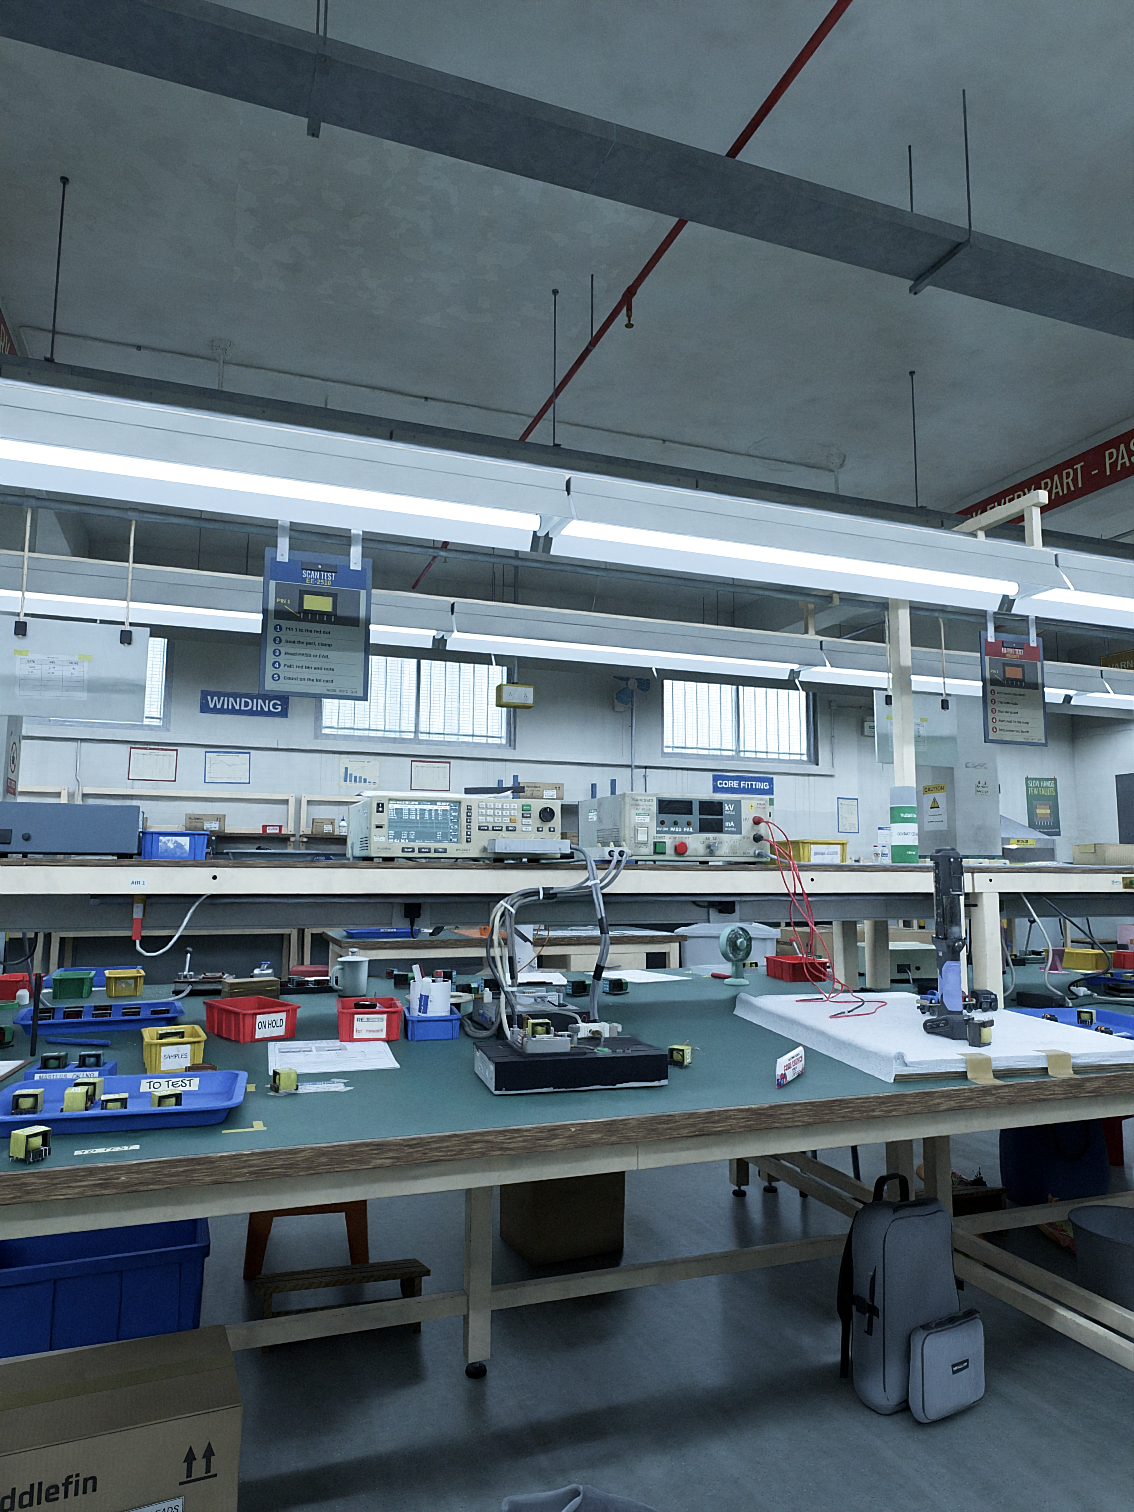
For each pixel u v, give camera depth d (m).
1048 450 5.267
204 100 2.903
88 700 2.223
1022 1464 1.768
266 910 2.000
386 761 7.370
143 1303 2.213
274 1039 1.888
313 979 2.833
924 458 5.379
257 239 3.544
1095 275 2.984
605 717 8.052
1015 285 3.004
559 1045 1.484
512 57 2.742
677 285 3.805
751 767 8.446
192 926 1.946
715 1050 1.804
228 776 6.955
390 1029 1.872
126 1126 1.224
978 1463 1.770
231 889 1.786
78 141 3.071
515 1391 2.004
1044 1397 1.995
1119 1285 2.143
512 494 1.725
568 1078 1.453
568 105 2.913
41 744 6.559
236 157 3.136
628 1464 1.760
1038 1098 1.558
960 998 1.762
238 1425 1.518
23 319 4.073
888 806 8.962
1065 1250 2.774
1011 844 8.596
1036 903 2.721
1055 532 4.620
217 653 7.023
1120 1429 1.882
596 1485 1.700
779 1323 2.313
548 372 4.477
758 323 4.065
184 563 7.011
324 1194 1.220
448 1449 1.802
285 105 2.315
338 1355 2.147
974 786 6.124
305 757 7.162
